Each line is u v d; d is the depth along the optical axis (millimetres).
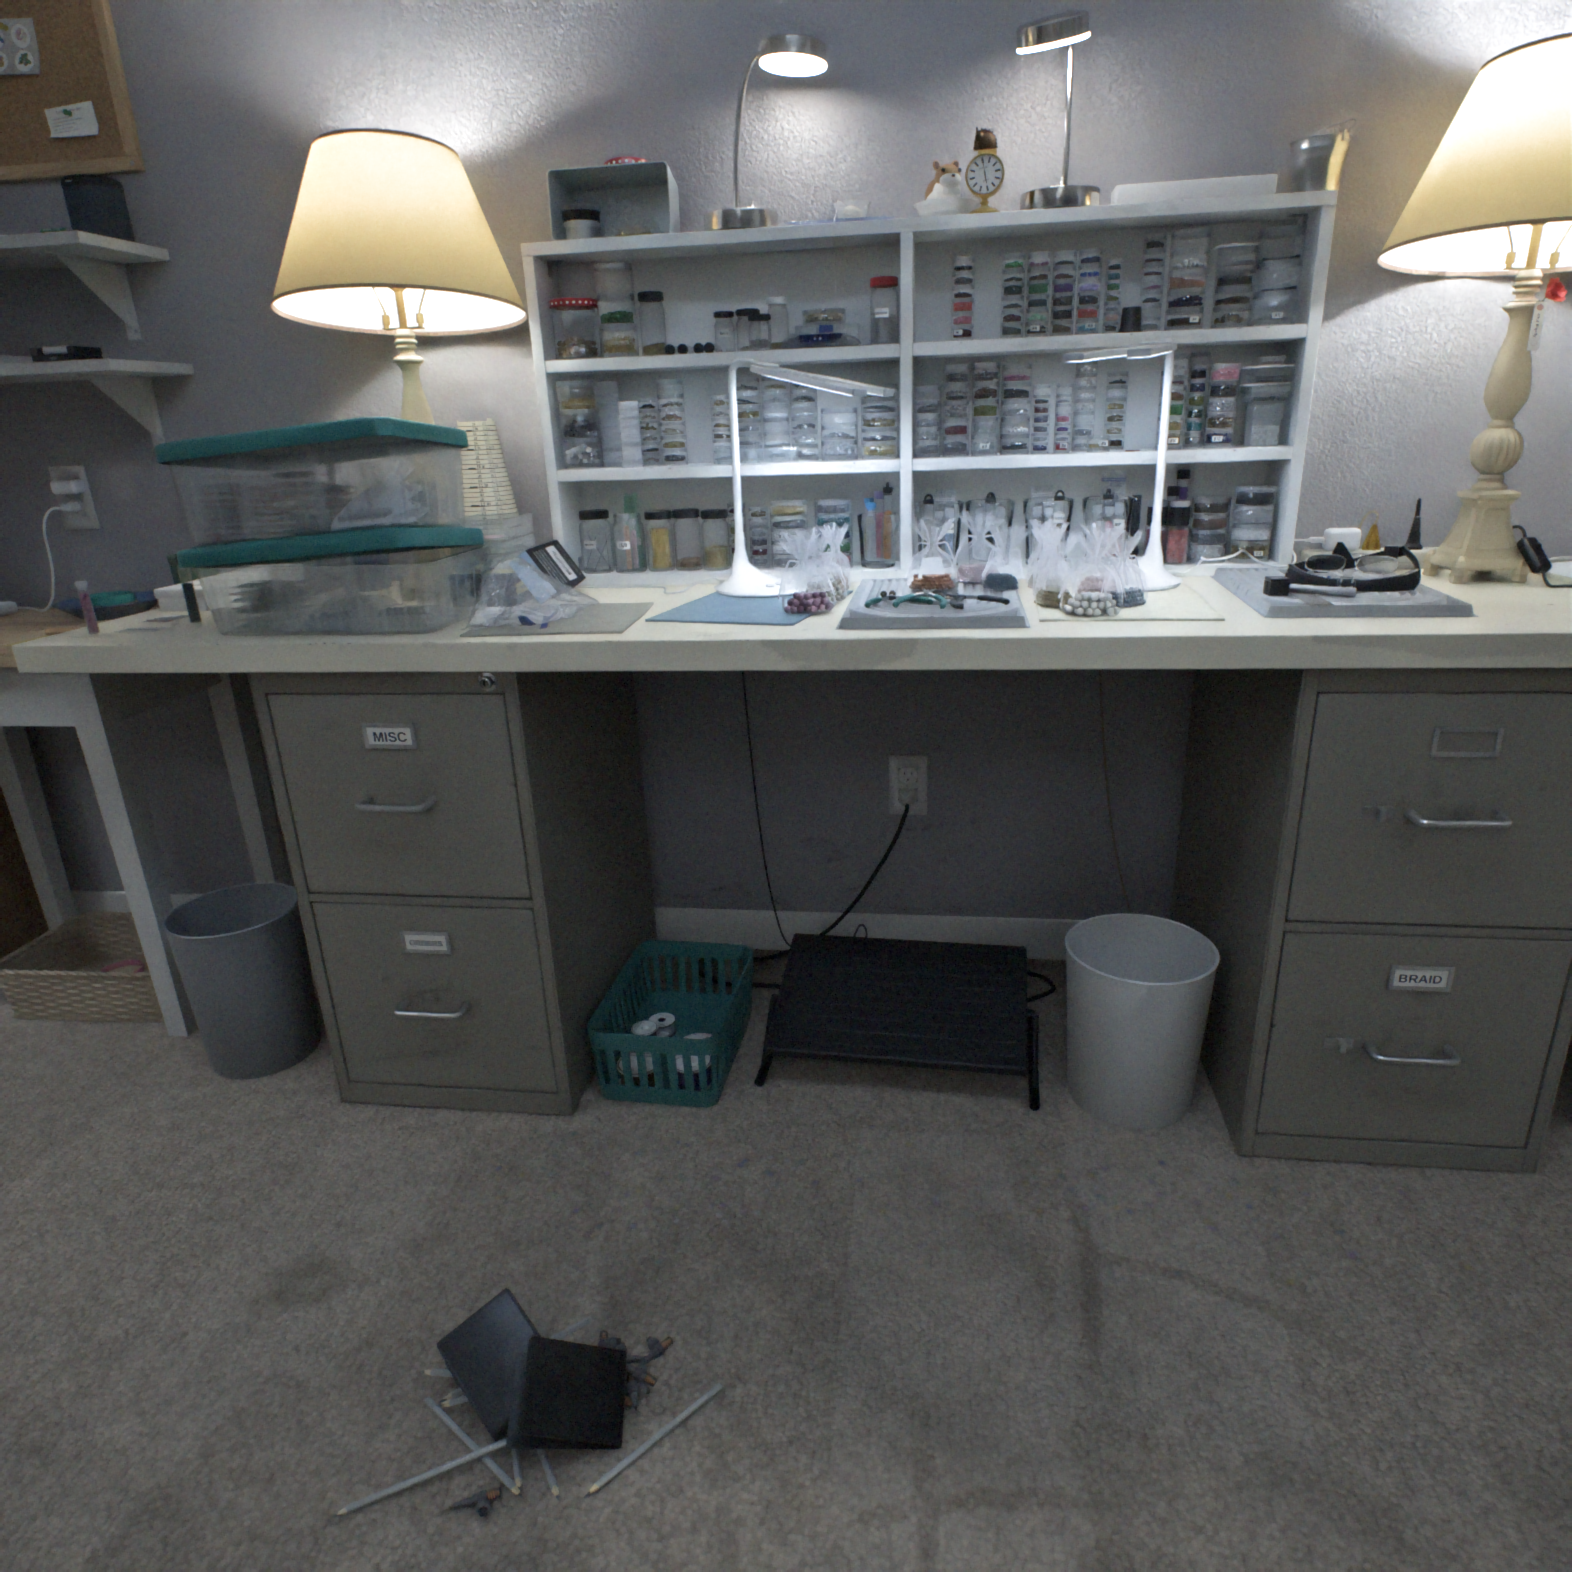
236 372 1812
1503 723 1196
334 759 1424
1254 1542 956
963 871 1945
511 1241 1343
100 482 1917
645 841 1950
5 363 1673
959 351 1529
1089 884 1919
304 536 1355
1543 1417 1061
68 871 2233
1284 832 1275
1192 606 1343
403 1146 1530
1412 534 1571
